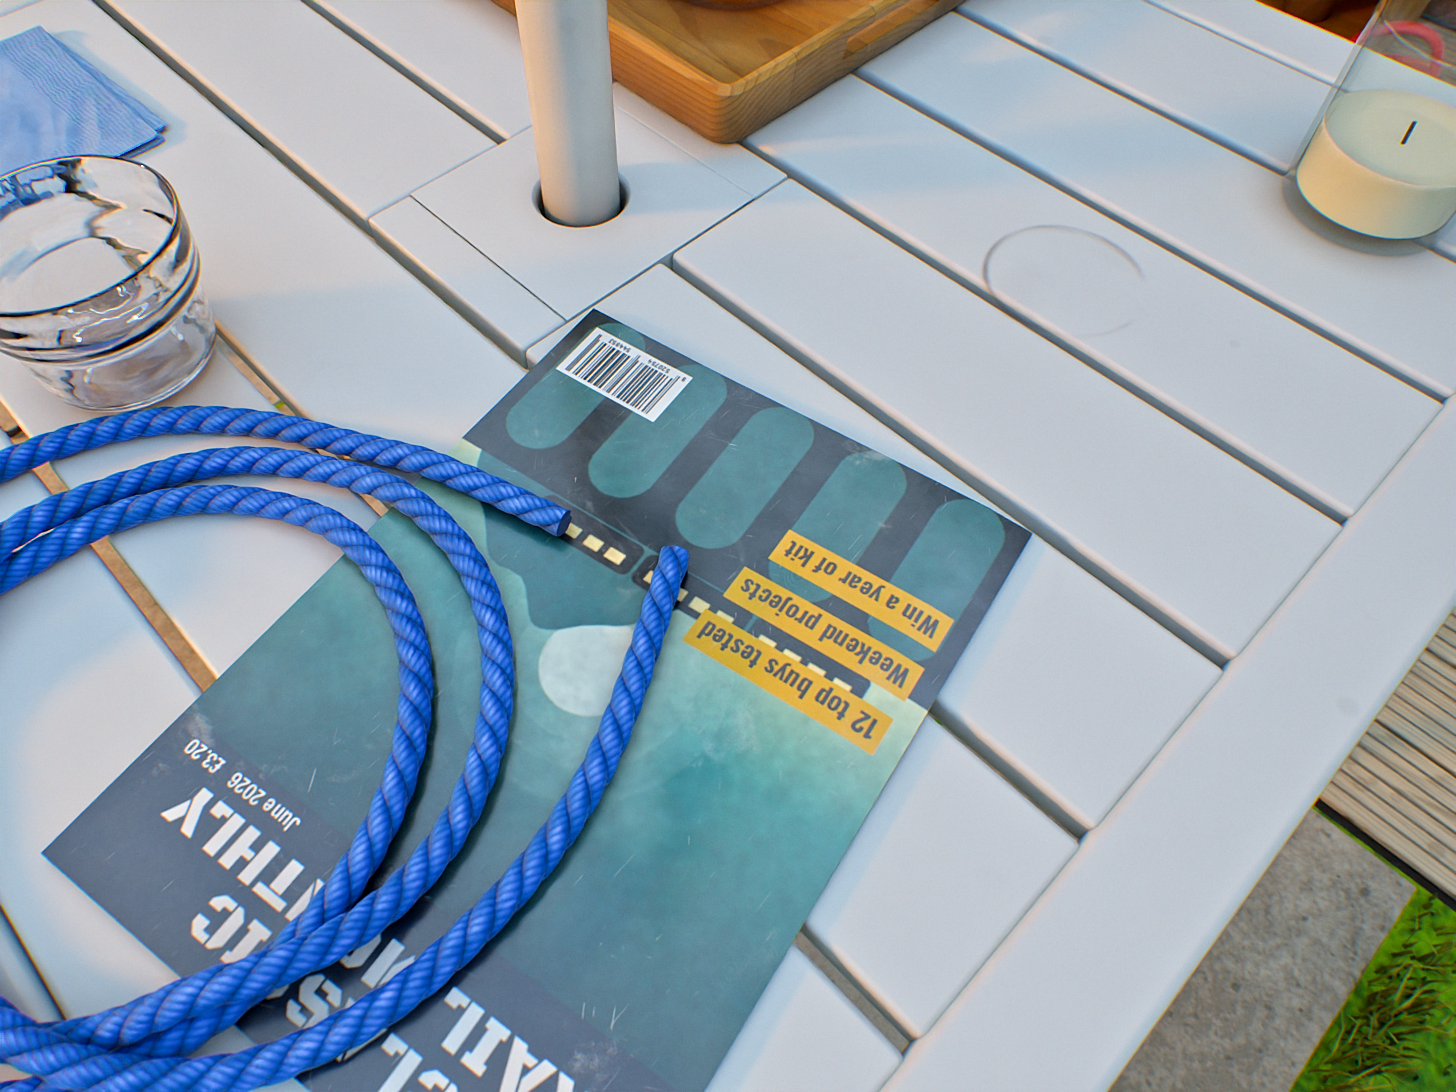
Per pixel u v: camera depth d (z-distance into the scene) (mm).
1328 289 470
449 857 317
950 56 571
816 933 316
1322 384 438
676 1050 294
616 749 334
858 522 394
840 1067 295
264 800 333
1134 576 386
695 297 467
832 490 402
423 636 357
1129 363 445
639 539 390
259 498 391
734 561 385
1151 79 559
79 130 528
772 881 320
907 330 456
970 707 356
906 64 567
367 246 486
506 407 424
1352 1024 963
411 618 359
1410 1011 957
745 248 485
